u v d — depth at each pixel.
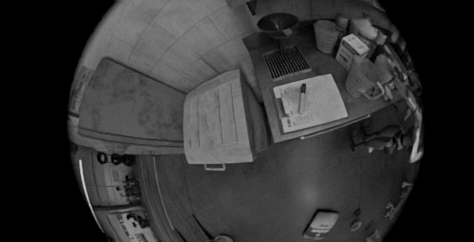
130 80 0.377
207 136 0.580
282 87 0.454
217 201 1.468
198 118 0.630
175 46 0.423
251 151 0.486
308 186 1.036
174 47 0.427
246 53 0.621
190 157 0.630
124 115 0.342
